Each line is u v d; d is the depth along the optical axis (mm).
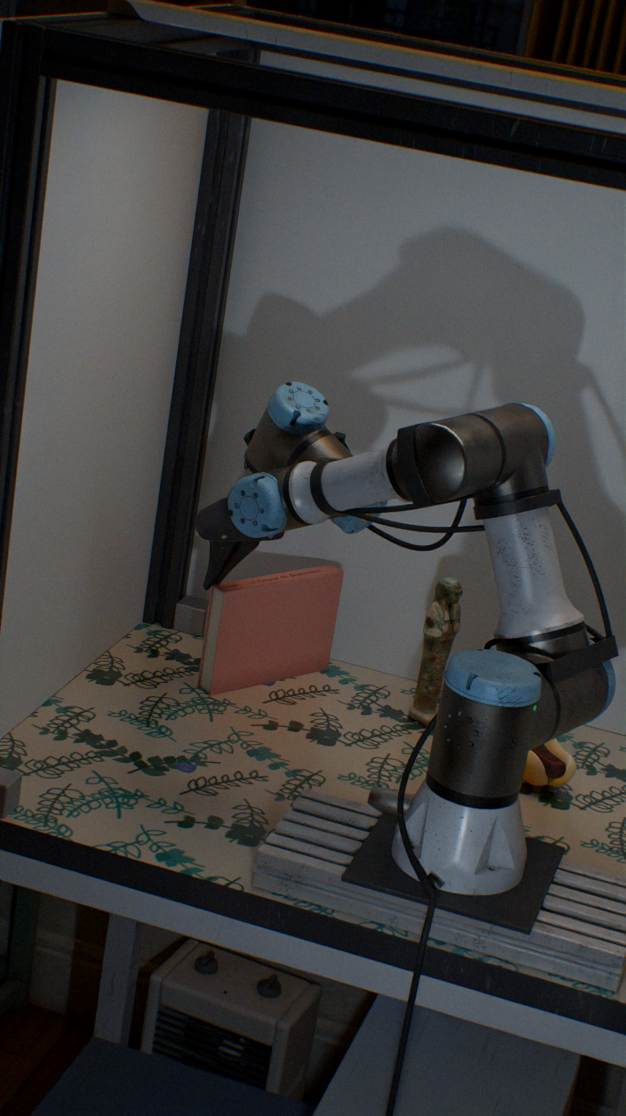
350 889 1823
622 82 2068
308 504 1900
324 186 2238
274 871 1849
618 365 2199
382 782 2108
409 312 2252
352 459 1872
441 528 1914
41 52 1659
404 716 2282
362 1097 2152
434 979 1822
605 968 1777
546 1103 2195
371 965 1838
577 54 2265
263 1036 2702
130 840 1902
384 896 1814
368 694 2326
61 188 1867
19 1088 2871
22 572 2009
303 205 2252
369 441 2313
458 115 1570
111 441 2167
